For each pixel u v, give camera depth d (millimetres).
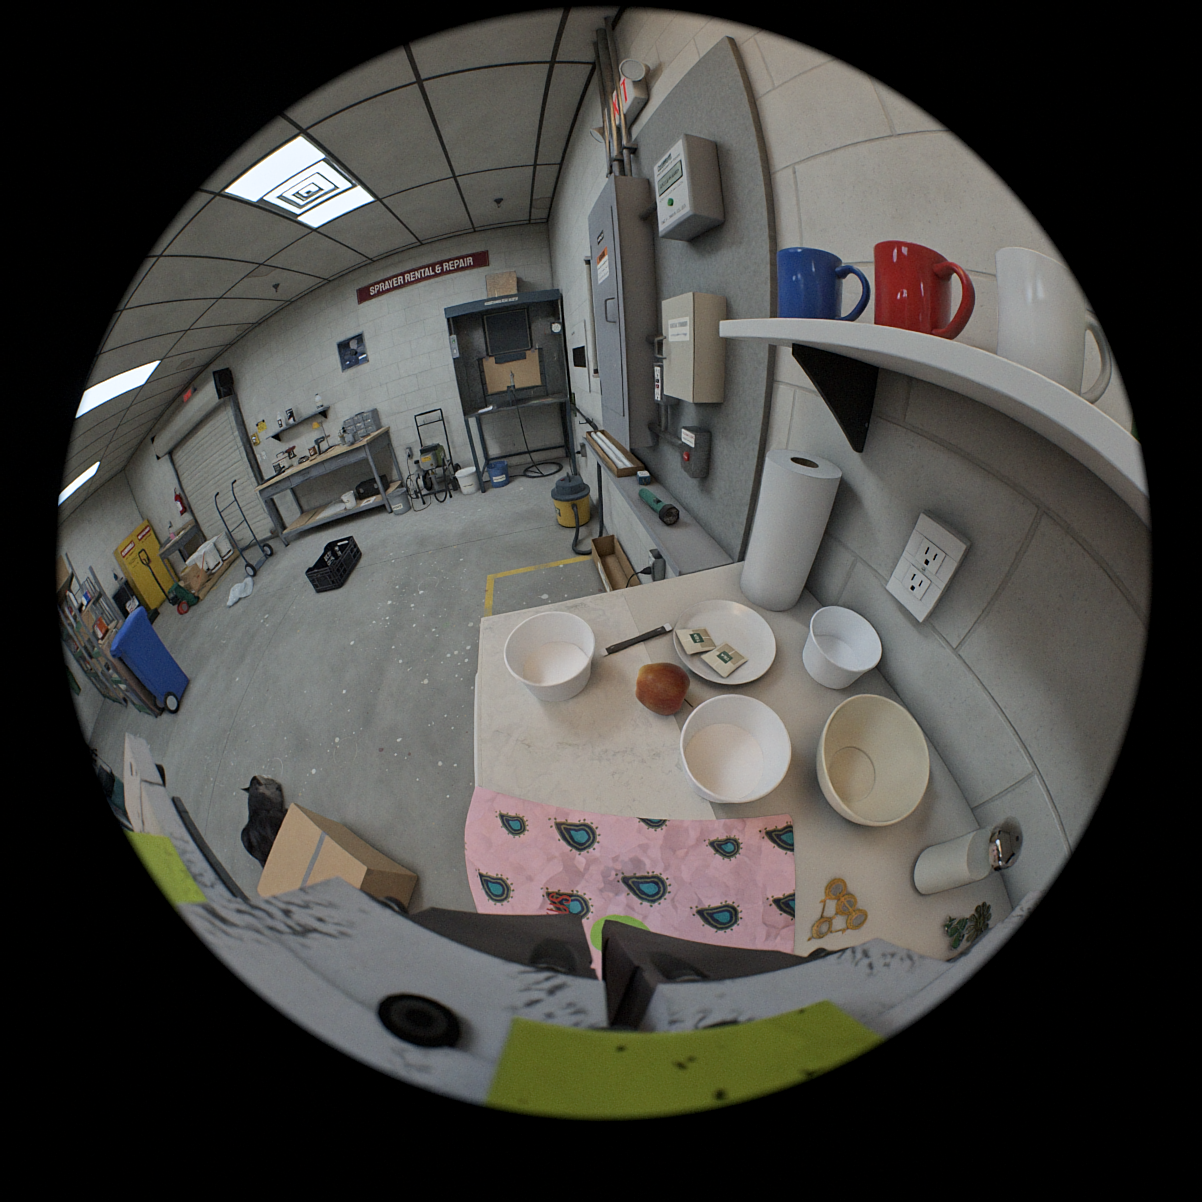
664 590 521
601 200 578
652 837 233
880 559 329
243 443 2245
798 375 393
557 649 427
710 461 714
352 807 813
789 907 146
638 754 309
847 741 263
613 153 465
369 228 1201
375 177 624
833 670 317
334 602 1896
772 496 380
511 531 2496
